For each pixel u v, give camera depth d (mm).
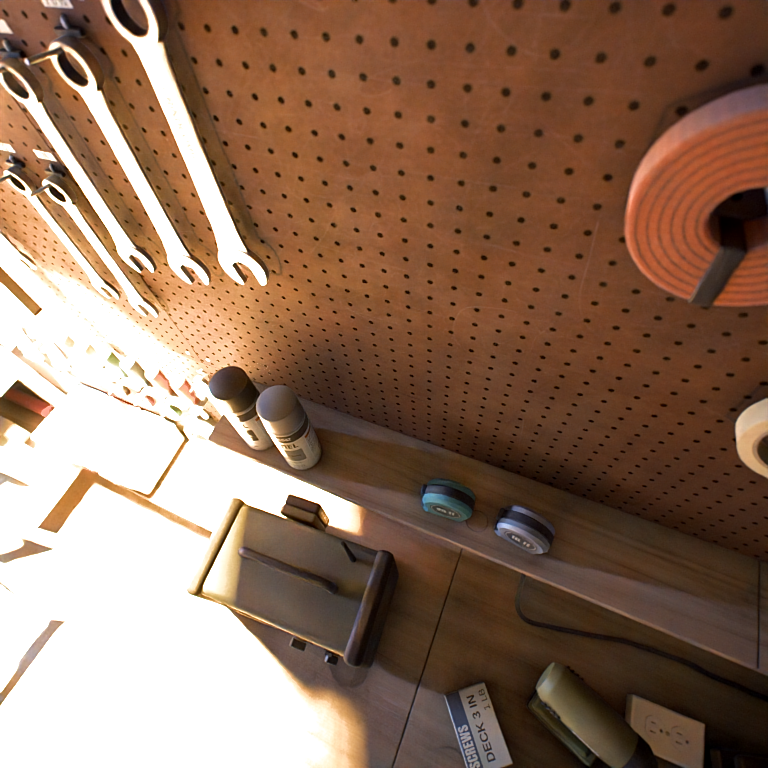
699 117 260
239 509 908
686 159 259
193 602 1009
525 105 312
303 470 859
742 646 644
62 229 722
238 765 1561
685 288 308
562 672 689
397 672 898
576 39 272
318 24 326
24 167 643
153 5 347
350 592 805
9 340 1586
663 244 295
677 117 282
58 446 1805
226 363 935
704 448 524
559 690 674
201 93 418
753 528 615
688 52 255
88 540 2046
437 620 939
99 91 444
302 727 867
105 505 2128
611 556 723
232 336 817
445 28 295
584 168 330
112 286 819
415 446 861
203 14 356
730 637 651
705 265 293
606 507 764
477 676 880
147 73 425
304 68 357
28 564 2017
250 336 786
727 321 381
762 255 275
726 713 811
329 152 412
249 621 976
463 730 798
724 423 478
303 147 419
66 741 1651
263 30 346
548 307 451
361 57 332
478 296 480
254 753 854
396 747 836
